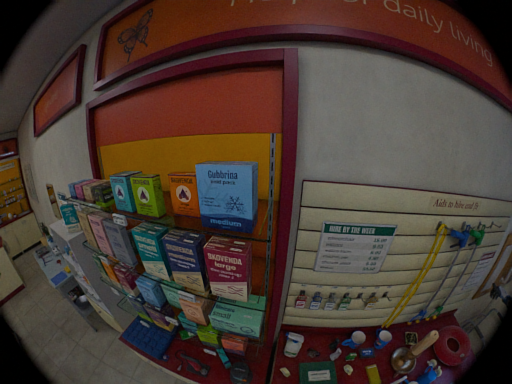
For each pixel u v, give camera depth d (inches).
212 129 22.69
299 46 17.30
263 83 19.28
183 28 18.30
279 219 23.13
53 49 19.05
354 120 18.94
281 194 21.92
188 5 16.61
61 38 17.32
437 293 22.05
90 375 23.36
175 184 17.41
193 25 17.93
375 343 25.39
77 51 21.60
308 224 23.99
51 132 36.12
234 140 22.53
